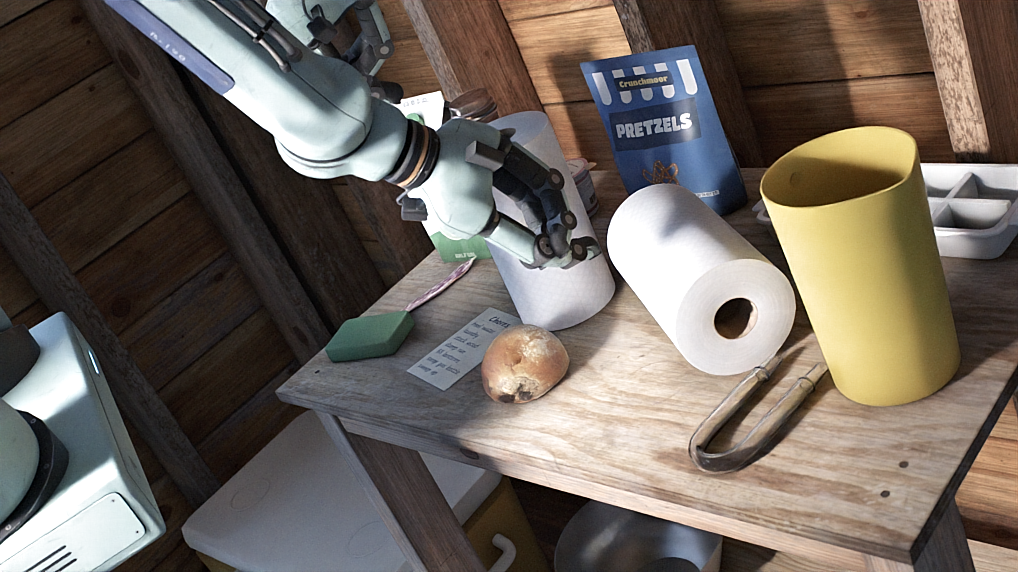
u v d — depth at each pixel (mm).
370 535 1828
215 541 2008
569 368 1218
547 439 1124
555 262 1035
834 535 866
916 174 859
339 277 2530
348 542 1835
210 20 853
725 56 1537
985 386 929
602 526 1841
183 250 2467
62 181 2271
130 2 841
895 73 1403
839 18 1406
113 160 2342
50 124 2246
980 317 1006
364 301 2584
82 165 2297
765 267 1037
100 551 944
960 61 1171
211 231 2512
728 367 1075
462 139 981
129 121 2361
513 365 1183
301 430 2222
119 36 2237
